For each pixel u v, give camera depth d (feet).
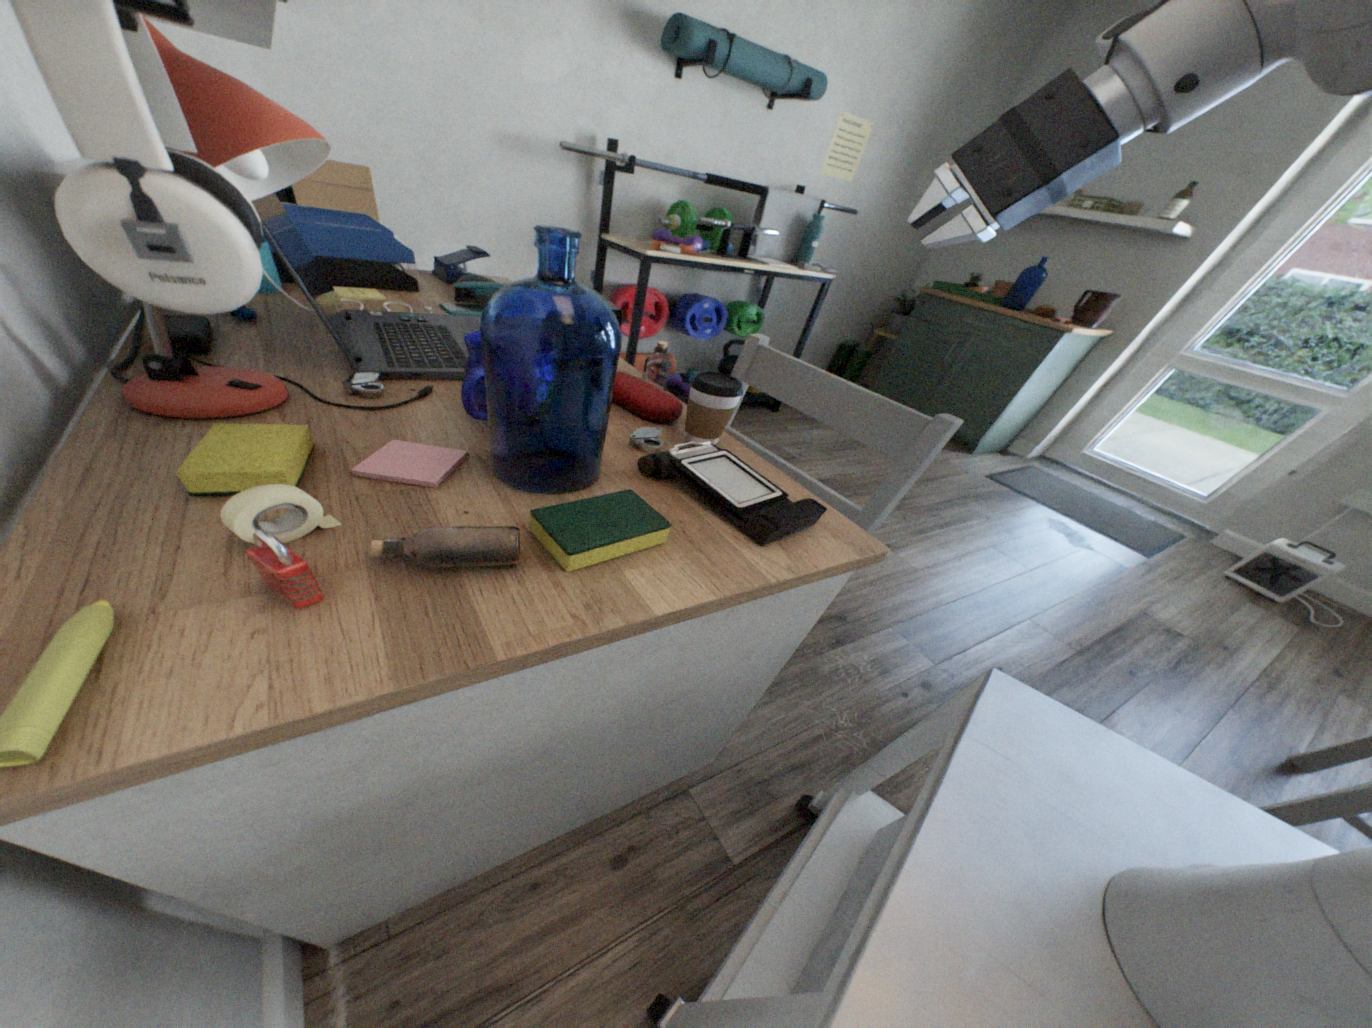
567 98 5.572
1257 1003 0.919
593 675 1.433
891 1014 0.973
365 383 2.034
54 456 1.528
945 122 7.962
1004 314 7.856
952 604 5.079
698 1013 1.712
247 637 1.026
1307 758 3.985
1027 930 1.137
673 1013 2.001
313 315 2.751
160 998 1.320
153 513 1.276
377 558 1.279
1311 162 6.270
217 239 0.866
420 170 5.435
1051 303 8.451
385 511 1.442
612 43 5.413
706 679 1.934
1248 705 4.566
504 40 5.016
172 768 0.850
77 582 1.066
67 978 1.062
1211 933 1.010
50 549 1.126
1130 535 7.174
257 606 1.094
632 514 1.482
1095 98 1.177
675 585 1.390
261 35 2.418
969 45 7.245
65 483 1.312
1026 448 9.250
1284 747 4.200
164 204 0.809
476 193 5.811
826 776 3.268
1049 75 7.780
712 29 5.310
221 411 1.683
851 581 5.110
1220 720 4.339
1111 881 1.257
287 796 1.140
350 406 1.921
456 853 2.060
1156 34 1.069
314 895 1.662
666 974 2.308
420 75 4.922
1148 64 1.087
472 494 1.588
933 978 1.033
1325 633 5.862
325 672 0.991
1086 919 1.178
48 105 2.195
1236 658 5.143
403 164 5.336
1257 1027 0.911
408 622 1.127
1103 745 1.625
